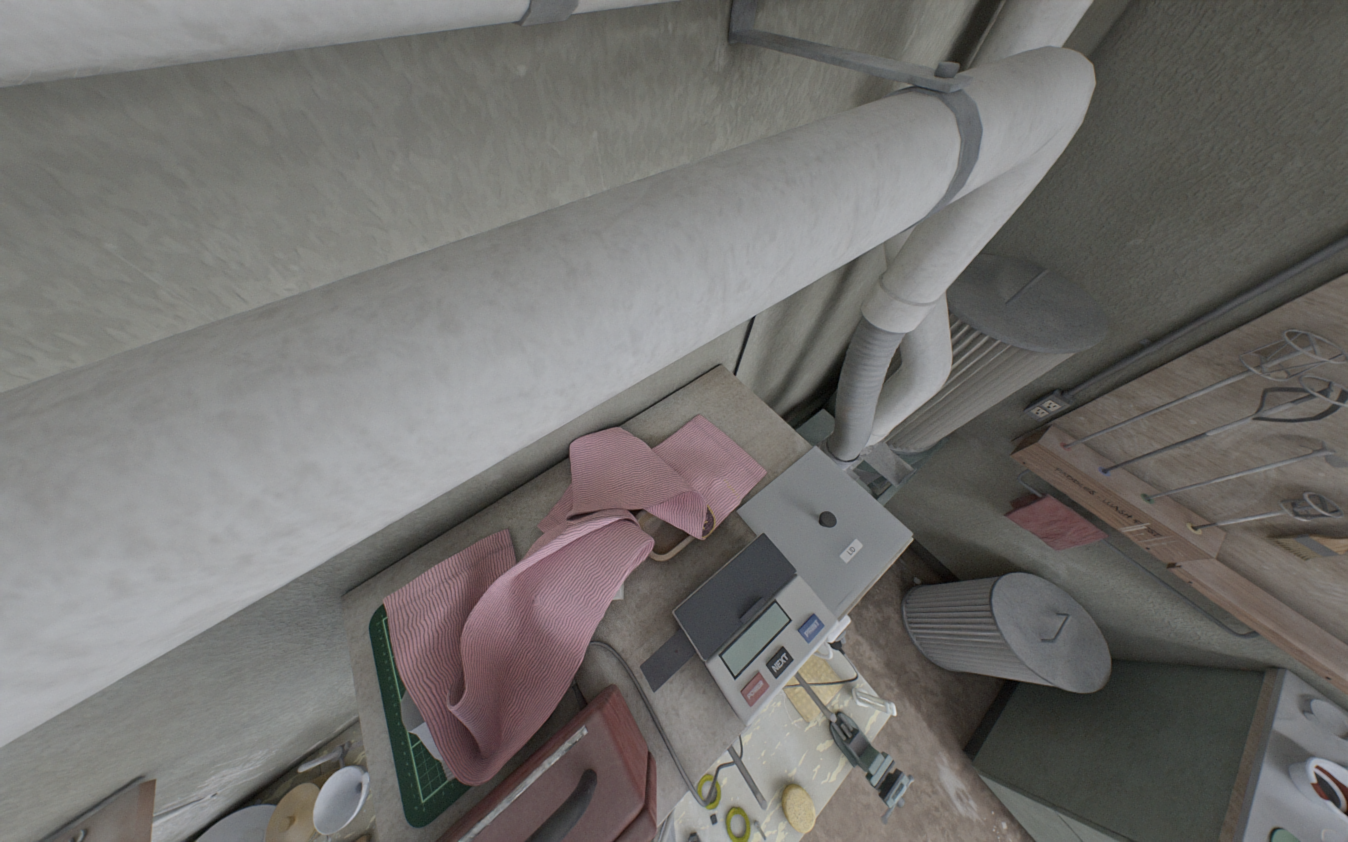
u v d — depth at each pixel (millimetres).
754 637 386
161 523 76
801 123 374
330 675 607
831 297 817
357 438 89
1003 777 1262
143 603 79
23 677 74
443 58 185
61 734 343
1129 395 937
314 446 85
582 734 269
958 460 1449
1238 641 1015
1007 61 230
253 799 792
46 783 376
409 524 446
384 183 205
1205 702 1035
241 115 160
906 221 203
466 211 241
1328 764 817
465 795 353
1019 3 378
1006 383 879
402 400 92
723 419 610
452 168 220
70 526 70
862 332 563
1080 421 1049
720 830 760
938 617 1547
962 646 1441
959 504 1548
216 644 386
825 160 151
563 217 118
